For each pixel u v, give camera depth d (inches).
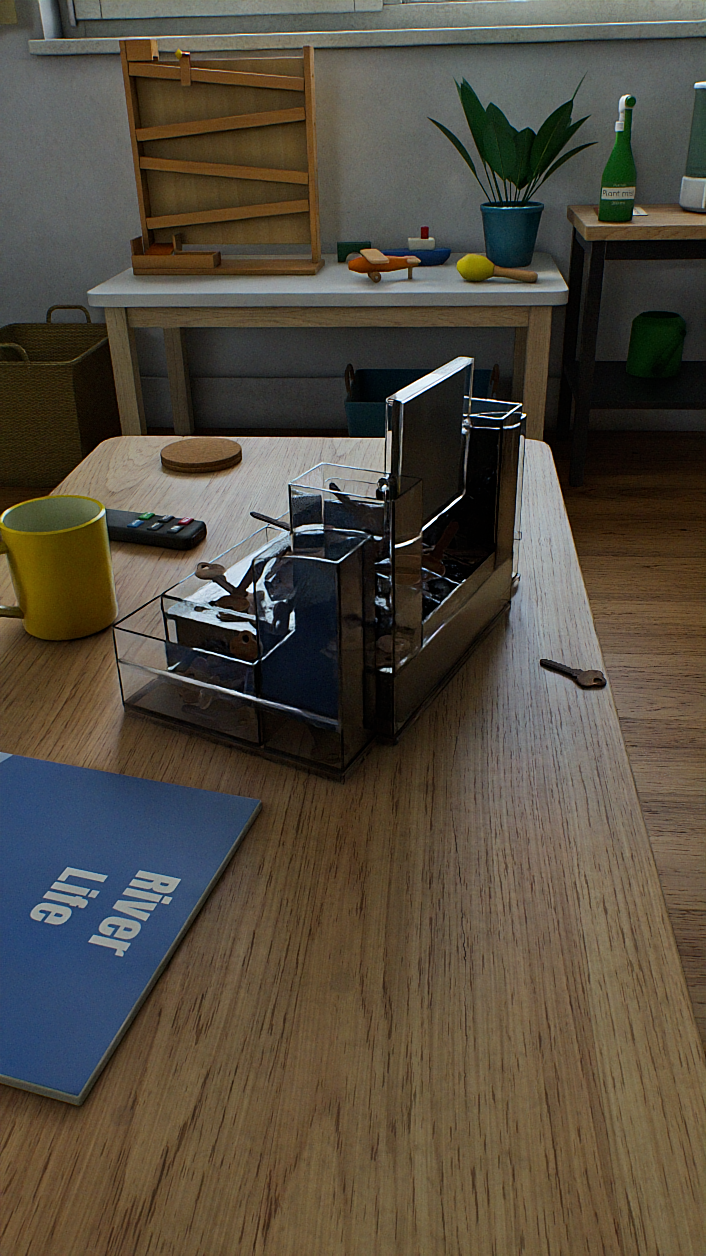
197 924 20.35
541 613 31.96
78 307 98.49
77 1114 16.63
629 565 74.18
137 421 86.52
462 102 80.26
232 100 84.13
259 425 105.92
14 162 95.94
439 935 19.95
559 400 98.54
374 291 78.51
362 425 87.08
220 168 85.37
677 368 90.92
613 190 78.31
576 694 27.69
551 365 100.73
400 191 94.06
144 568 35.61
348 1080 17.08
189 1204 15.25
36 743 26.15
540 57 87.72
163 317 82.38
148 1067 17.40
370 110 90.96
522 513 39.42
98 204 97.12
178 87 84.17
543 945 19.66
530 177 86.63
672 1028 17.88
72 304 102.13
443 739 25.91
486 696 27.69
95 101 92.68
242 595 27.89
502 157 81.16
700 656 62.27
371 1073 17.19
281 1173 15.65
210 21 92.92
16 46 91.06
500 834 22.59
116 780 24.26
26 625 31.08
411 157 92.55
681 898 43.92
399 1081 17.05
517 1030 17.91
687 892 44.23
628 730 55.34
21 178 96.60
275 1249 14.63
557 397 101.56
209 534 38.22
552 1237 14.70
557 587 33.58
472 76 88.90
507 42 86.54
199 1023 18.19
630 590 70.54
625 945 19.62
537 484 42.23
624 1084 16.91
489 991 18.69
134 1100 16.84
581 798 23.66
